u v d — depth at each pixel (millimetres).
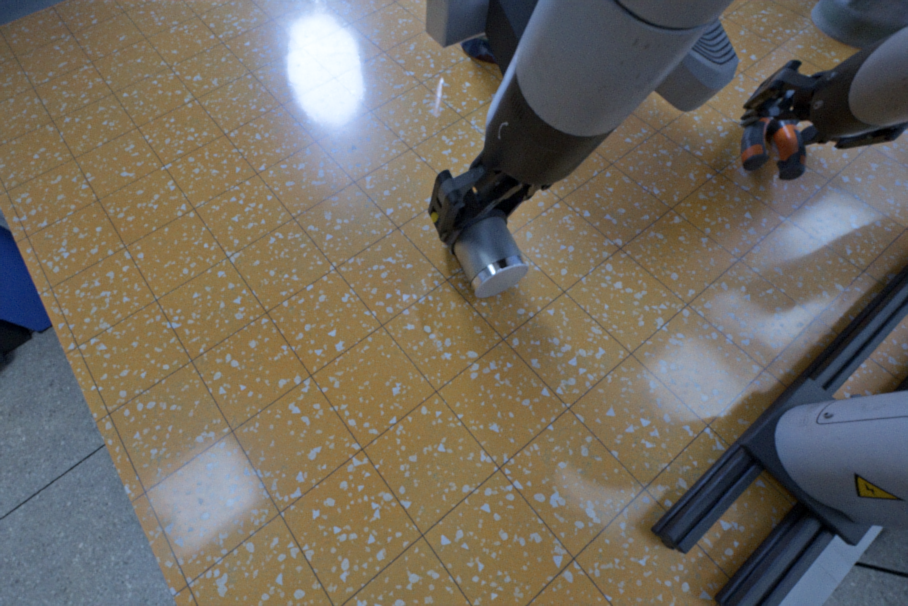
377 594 266
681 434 301
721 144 413
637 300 346
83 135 446
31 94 476
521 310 345
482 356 330
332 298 355
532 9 183
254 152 428
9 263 1068
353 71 475
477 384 320
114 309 357
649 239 370
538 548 274
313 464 300
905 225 368
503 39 189
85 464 1134
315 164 419
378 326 343
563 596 262
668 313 340
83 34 520
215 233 387
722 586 262
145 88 474
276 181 411
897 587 964
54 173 424
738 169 399
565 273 358
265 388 324
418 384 322
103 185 416
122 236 389
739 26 487
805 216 375
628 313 341
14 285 1120
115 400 324
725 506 262
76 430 1173
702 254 362
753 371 318
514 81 169
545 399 314
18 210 406
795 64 317
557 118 162
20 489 1113
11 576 1029
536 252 368
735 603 244
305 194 403
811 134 377
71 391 1221
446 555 274
